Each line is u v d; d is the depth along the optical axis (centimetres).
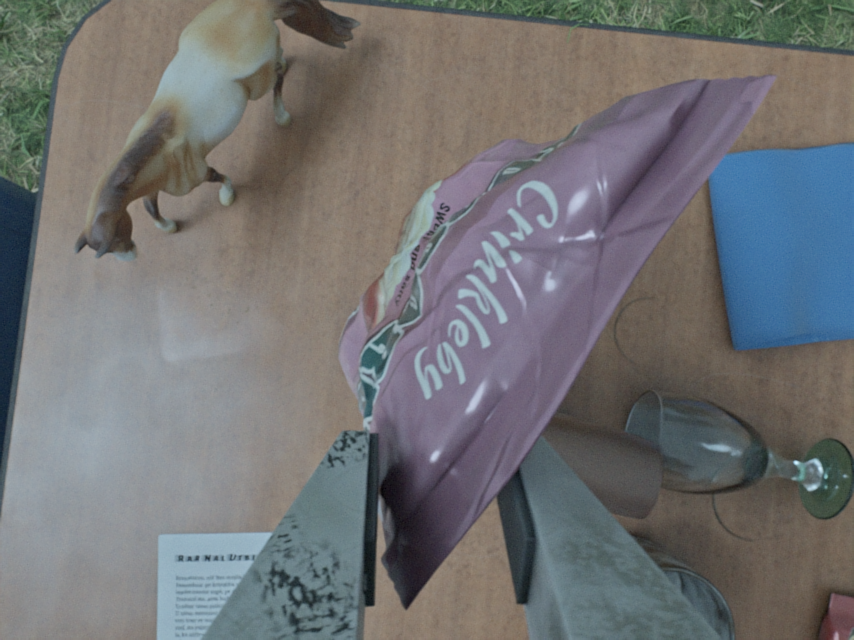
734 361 50.8
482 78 51.7
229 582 49.4
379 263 50.8
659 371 50.7
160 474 49.8
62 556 49.4
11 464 49.7
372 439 14.7
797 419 50.6
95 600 49.2
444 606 49.5
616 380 50.6
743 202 49.5
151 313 50.4
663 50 52.0
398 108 51.5
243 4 39.8
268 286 50.6
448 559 49.7
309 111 51.3
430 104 51.5
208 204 50.9
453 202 20.6
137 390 50.1
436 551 13.1
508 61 51.8
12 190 76.1
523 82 51.7
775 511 50.2
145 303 50.4
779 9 128.8
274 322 50.5
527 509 12.9
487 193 16.7
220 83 39.1
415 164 51.2
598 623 10.2
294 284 50.6
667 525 50.1
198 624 49.2
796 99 51.9
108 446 49.8
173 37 51.5
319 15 44.4
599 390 50.5
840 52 52.3
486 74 51.7
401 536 14.3
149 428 49.9
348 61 51.6
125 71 51.3
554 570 11.2
